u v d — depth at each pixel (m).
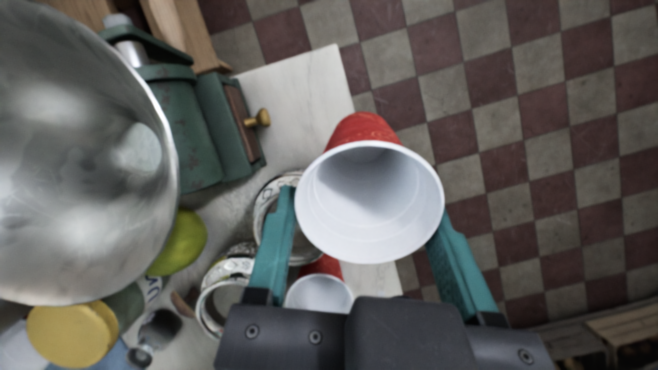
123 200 0.211
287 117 0.382
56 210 0.193
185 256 0.342
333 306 0.359
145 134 0.236
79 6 0.736
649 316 1.329
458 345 0.073
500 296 1.412
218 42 1.143
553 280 1.392
